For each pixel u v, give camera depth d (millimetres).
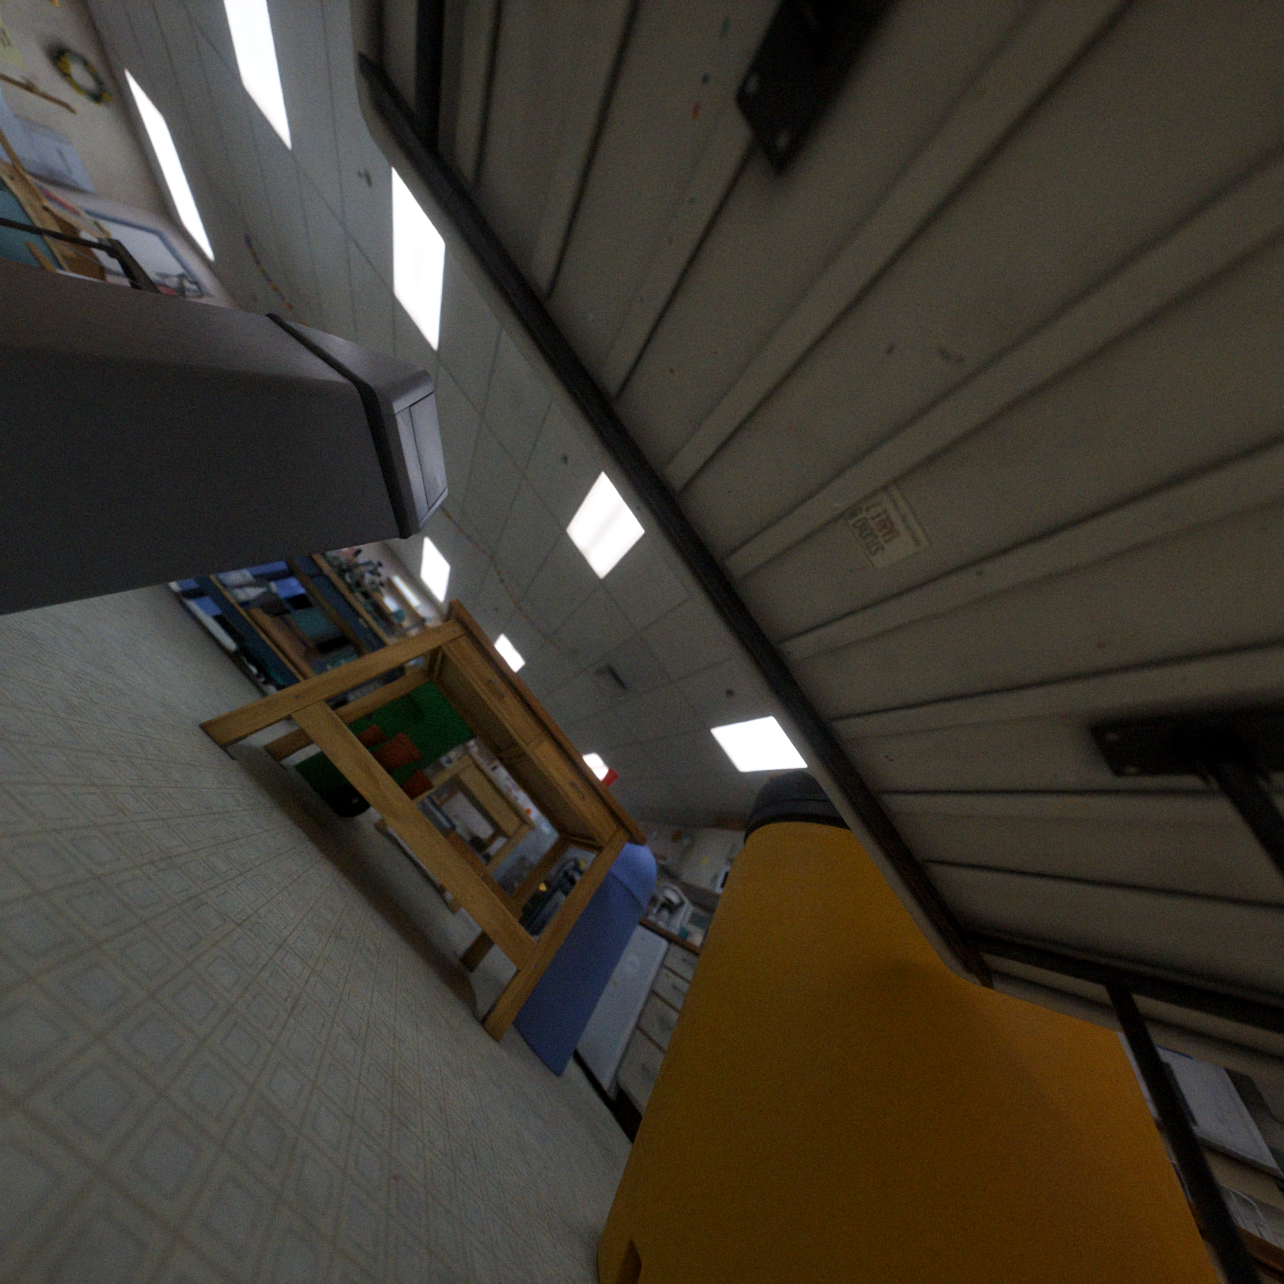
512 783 5320
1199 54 173
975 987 621
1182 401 223
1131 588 276
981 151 214
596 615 3156
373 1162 369
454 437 3026
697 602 518
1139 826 354
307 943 574
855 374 305
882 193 249
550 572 3231
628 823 1565
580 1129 1100
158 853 439
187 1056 293
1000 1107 509
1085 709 324
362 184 2229
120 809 441
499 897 1406
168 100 2944
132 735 595
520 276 417
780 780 1272
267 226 3040
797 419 346
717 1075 642
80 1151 205
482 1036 969
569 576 3089
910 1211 446
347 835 1405
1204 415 221
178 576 570
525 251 418
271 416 537
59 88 3130
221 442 514
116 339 438
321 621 4059
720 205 298
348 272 2735
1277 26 162
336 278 2855
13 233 2100
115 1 2697
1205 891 350
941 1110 509
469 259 446
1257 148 176
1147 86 183
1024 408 261
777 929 798
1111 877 395
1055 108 200
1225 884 338
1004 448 277
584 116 314
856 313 286
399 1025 628
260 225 3091
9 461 396
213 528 566
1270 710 266
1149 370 224
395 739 1319
